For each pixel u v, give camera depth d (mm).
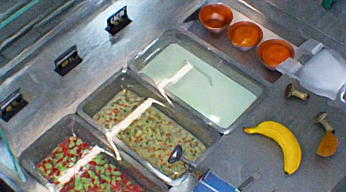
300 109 1430
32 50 1534
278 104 1440
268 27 1635
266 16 1612
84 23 1611
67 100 1462
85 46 1563
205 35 1636
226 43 1617
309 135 1387
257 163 1347
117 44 1564
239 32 1590
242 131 1398
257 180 1315
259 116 1421
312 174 1328
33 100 1465
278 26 1603
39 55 1549
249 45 1562
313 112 1424
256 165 1344
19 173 1269
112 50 1553
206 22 1645
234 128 1400
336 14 1608
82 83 1492
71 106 1452
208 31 1644
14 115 1437
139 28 1595
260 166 1343
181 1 1650
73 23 1612
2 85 1494
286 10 1621
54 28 1557
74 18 1595
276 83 1477
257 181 1321
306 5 1630
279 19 1602
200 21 1606
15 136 1405
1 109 1413
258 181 1321
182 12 1626
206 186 1315
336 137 1382
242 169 1339
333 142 1317
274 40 1563
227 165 1346
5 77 1509
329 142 1314
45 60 1538
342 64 1108
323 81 1101
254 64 1572
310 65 1124
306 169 1335
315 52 1156
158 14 1624
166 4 1645
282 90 1465
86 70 1516
